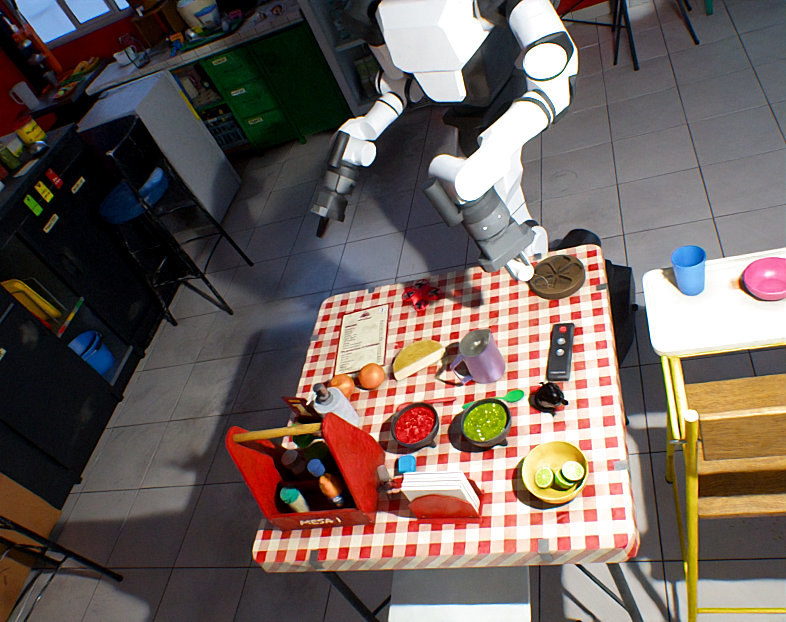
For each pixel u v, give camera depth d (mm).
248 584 2272
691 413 1036
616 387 1369
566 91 1212
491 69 1555
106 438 3120
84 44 4744
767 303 1341
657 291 1471
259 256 3698
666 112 3165
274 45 3953
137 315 3464
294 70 4053
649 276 1496
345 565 1361
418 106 4096
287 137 4427
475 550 1247
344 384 1617
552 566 1917
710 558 1767
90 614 2444
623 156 3065
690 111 3101
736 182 2674
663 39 3620
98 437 3122
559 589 1865
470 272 1787
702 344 1316
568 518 1219
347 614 2059
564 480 1238
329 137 4374
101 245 3309
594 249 1666
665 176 2861
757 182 2629
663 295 1457
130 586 2462
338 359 1752
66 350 2990
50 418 2856
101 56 4797
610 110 3354
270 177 4308
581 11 4072
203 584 2343
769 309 1330
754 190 2606
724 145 2851
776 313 1317
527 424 1392
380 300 1853
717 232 2537
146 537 2598
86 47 4760
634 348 2321
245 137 4659
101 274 3279
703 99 3124
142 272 3319
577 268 1619
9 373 2711
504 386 1483
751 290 1333
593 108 3425
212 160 4124
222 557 2391
